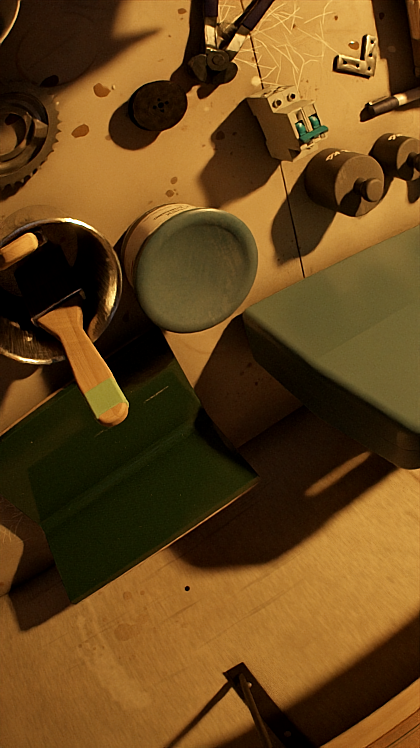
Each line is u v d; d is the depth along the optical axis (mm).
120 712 430
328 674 443
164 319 405
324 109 455
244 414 662
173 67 338
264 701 424
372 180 457
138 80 329
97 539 485
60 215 294
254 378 634
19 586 577
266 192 483
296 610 508
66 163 340
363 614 489
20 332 330
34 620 533
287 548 571
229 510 626
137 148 373
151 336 469
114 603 546
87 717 423
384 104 476
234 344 581
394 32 427
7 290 369
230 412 643
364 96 471
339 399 448
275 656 470
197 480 513
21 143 296
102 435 497
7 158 296
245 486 498
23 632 519
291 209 515
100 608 542
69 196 361
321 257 584
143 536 477
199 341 547
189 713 426
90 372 303
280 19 354
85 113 321
